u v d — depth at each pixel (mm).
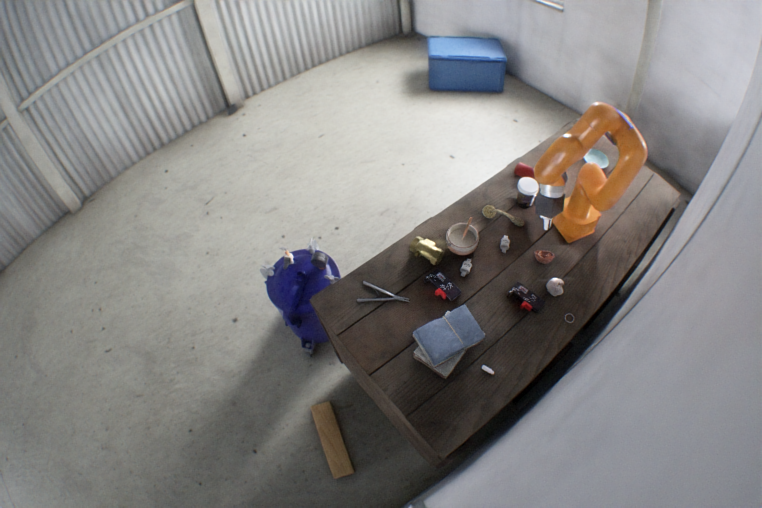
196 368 1743
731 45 1276
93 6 1763
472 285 1174
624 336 442
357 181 2411
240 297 1978
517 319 1091
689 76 1700
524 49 2775
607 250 1197
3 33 1294
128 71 2293
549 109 2746
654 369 178
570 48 2406
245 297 1976
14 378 1657
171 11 2171
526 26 2607
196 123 2991
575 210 1172
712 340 116
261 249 2158
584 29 2198
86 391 1650
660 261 832
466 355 1043
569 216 1203
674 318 225
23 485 1163
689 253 377
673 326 210
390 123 2740
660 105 2028
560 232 1256
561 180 1044
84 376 1707
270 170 2551
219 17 2508
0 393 1566
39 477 1248
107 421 1550
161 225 2351
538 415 615
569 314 1077
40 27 1543
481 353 1041
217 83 2877
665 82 1893
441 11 3238
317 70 3337
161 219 2384
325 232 2191
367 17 3336
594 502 97
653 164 2329
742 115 599
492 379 992
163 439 1511
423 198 2282
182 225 2330
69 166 2383
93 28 1883
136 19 2077
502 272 1191
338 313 1157
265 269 1568
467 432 911
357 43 3487
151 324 1907
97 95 2225
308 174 2489
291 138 2740
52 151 2198
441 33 3436
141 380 1703
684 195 2135
